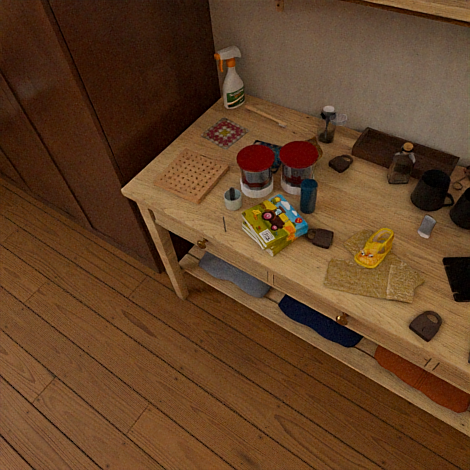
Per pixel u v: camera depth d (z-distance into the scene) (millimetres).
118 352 1834
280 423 1605
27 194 2475
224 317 1890
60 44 1053
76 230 2275
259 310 1659
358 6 1150
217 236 1215
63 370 1807
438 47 1104
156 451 1584
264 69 1501
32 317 1976
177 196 1323
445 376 1058
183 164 1385
